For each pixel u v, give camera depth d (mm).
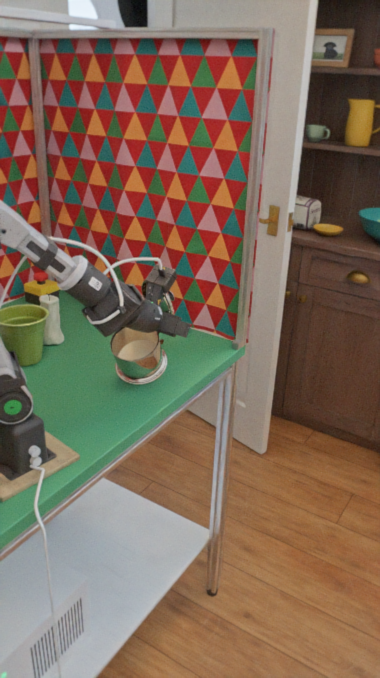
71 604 1234
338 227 2300
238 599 1722
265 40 1082
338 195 2515
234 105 1194
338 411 2433
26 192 1542
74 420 1062
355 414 2393
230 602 1711
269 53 1100
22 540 859
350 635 1619
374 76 2264
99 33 1283
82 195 1522
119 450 1011
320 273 2258
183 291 1433
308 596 1740
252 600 1721
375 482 2244
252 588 1761
